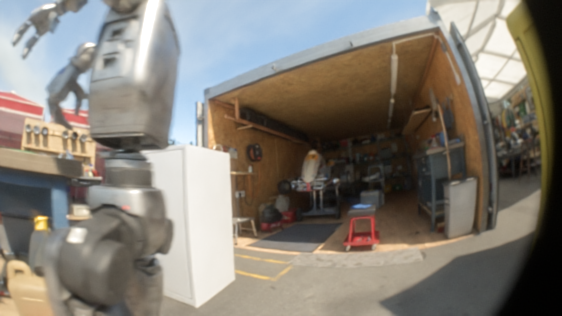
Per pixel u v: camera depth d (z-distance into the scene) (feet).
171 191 3.773
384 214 8.543
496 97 8.960
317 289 3.346
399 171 17.098
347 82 8.328
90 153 10.644
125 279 0.636
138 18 0.968
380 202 10.801
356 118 13.860
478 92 2.705
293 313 2.617
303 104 11.039
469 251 1.733
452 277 1.460
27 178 1.008
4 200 1.069
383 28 4.959
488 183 2.166
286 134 13.846
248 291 3.736
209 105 9.764
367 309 2.058
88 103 0.889
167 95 1.221
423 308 1.282
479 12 3.085
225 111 10.596
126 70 0.887
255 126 10.968
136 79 0.878
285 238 8.030
